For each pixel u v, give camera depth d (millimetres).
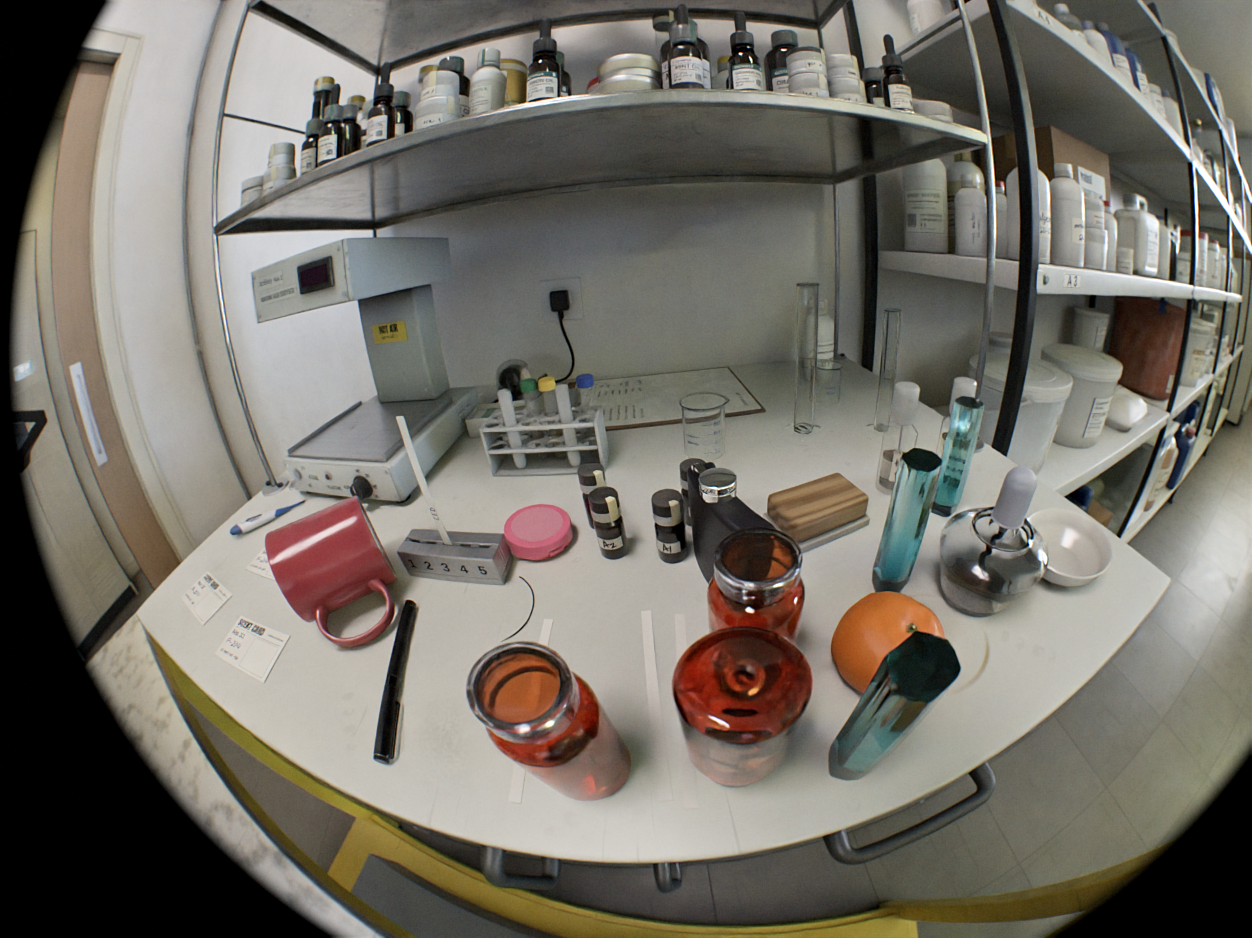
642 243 729
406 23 393
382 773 76
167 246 386
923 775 92
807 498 306
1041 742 362
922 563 248
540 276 721
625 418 556
